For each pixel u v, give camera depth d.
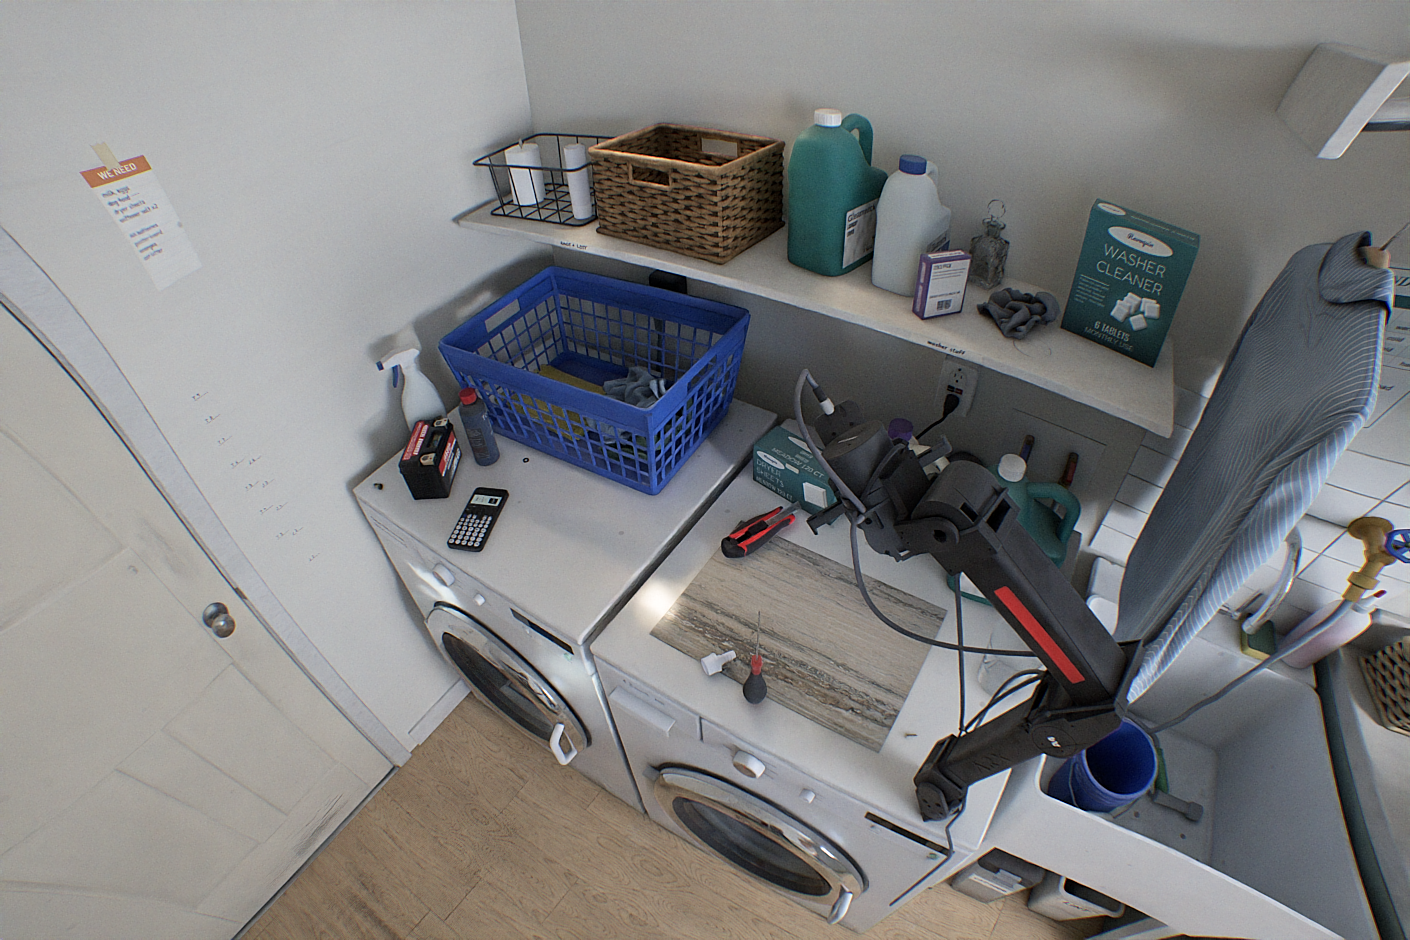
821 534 1.216
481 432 1.326
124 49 0.725
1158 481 1.100
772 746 0.927
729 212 1.046
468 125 1.294
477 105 1.288
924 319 0.954
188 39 0.774
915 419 1.389
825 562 1.165
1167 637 0.730
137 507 0.959
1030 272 1.037
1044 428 1.205
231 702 1.263
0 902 0.963
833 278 1.054
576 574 1.174
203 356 0.990
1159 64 0.709
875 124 1.029
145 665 1.047
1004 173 0.953
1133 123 0.774
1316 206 0.699
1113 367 0.863
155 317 0.886
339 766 1.641
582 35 1.207
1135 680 0.807
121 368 0.864
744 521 1.244
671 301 1.400
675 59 1.145
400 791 1.809
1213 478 0.779
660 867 1.654
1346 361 0.491
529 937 1.500
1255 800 1.002
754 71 1.081
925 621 1.063
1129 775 1.100
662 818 1.643
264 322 1.079
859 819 0.915
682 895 1.592
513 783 1.843
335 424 1.317
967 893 1.519
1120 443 1.118
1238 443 0.701
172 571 1.056
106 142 0.743
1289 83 0.649
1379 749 0.858
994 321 0.952
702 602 1.117
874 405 1.431
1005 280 1.053
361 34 0.984
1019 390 1.194
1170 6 0.667
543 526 1.261
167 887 1.220
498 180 1.439
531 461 1.396
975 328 0.937
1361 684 0.939
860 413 0.619
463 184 1.359
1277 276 0.737
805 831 1.051
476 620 1.422
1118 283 0.829
